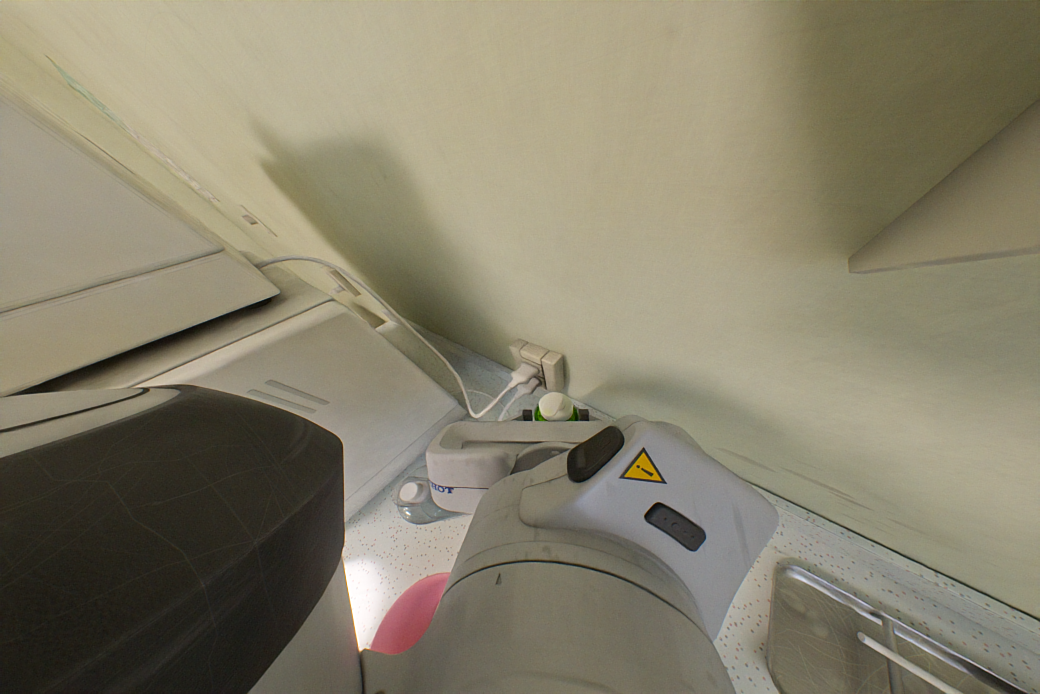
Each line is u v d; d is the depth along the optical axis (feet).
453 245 0.765
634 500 0.273
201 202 3.913
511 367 1.477
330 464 0.172
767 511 0.278
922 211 0.212
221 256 0.548
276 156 0.994
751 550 0.267
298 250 2.552
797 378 0.453
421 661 0.210
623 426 0.330
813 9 0.192
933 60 0.183
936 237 0.179
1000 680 0.603
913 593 0.741
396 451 1.082
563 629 0.185
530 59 0.312
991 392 0.313
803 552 0.838
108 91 1.765
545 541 0.253
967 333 0.284
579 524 0.266
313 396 0.675
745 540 0.269
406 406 0.986
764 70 0.225
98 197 0.411
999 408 0.321
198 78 0.849
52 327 0.445
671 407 0.789
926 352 0.318
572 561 0.230
